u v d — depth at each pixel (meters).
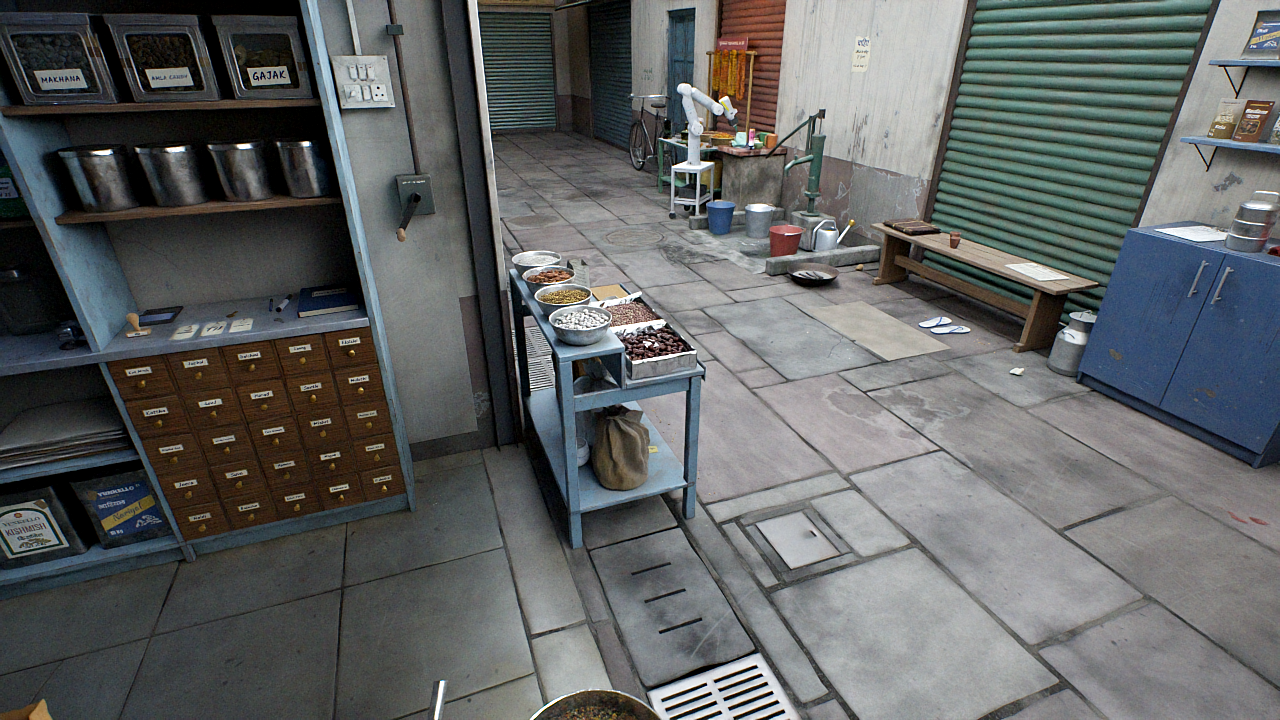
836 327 4.078
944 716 1.715
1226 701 1.749
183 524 2.162
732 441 2.911
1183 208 3.173
